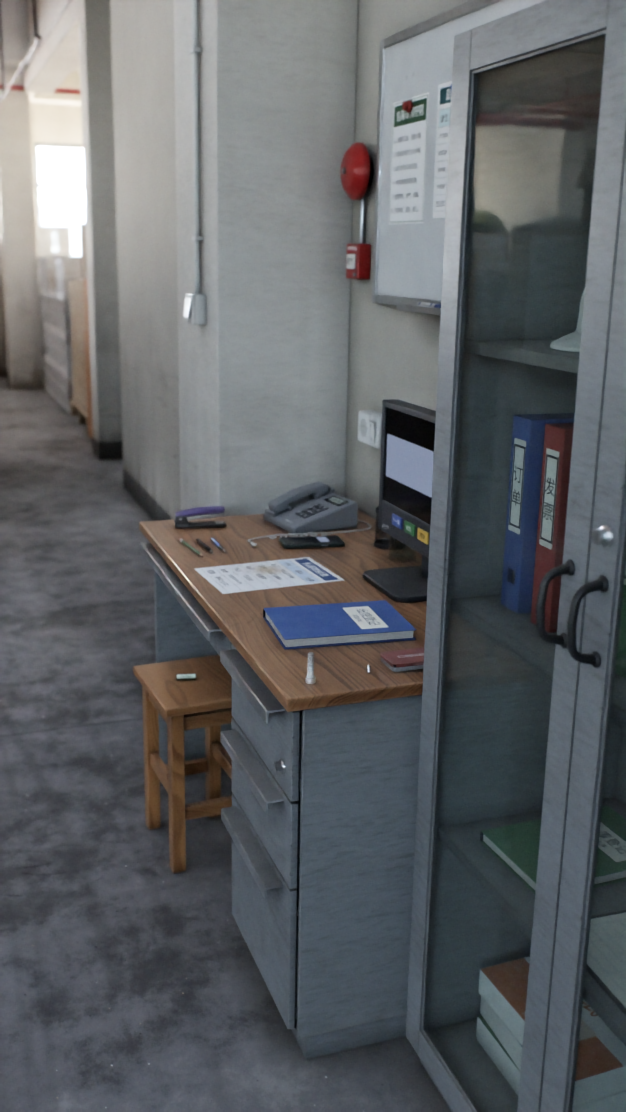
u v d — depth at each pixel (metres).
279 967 2.058
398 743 1.940
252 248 3.016
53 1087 1.986
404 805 1.979
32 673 3.919
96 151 7.387
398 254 2.792
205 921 2.487
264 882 2.005
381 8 2.810
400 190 2.752
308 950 1.989
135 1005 2.206
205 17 2.927
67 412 10.210
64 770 3.194
